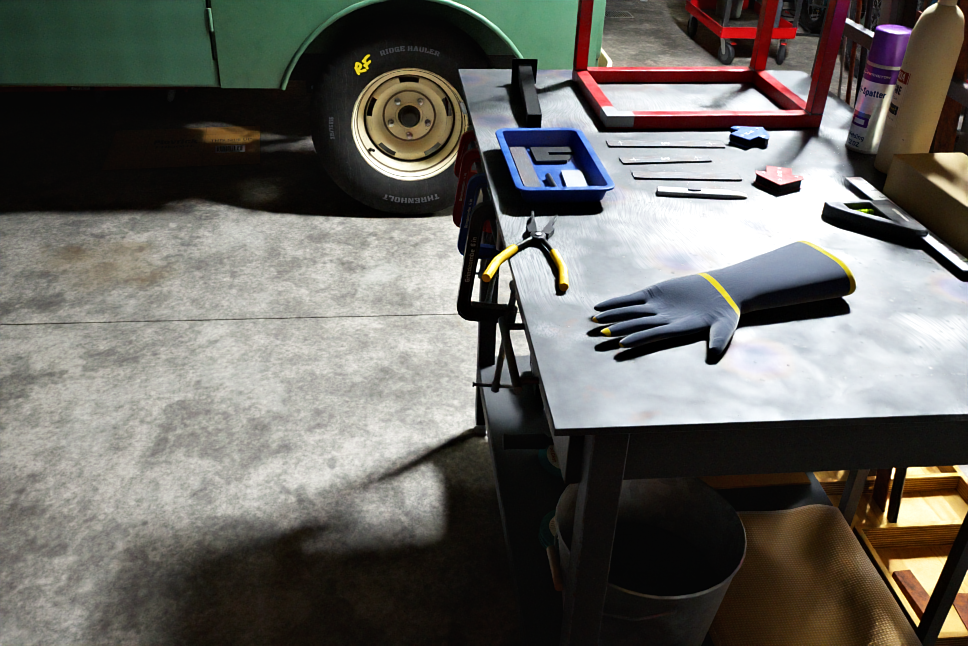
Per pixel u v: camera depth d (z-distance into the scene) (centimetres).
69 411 229.7
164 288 284.1
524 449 189.9
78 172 359.4
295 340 261.4
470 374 250.0
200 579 184.5
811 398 91.9
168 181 355.1
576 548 104.6
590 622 109.9
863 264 117.9
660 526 150.1
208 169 366.8
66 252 302.0
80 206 332.8
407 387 243.7
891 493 194.8
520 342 264.9
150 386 239.9
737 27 515.0
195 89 453.6
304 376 246.4
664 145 152.0
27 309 270.6
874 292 111.5
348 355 255.8
